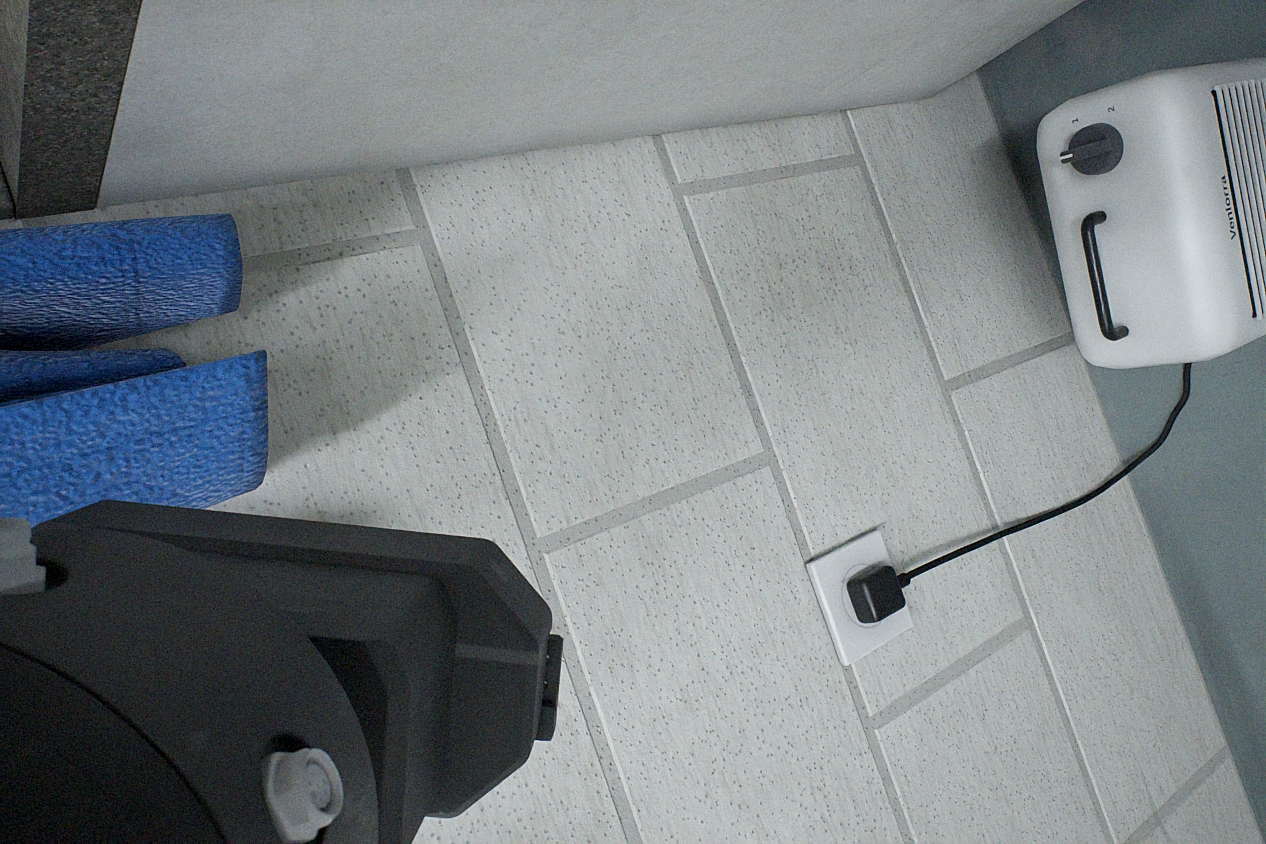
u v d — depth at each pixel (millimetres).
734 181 869
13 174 532
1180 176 745
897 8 736
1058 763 916
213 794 116
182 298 524
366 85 558
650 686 716
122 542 149
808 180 915
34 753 101
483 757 214
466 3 509
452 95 611
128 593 134
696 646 743
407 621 185
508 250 735
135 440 439
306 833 130
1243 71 794
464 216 722
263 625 147
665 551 748
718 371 811
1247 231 771
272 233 647
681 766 715
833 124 949
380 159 670
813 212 909
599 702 693
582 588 705
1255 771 1042
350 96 565
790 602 797
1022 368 1016
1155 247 767
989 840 851
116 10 414
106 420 425
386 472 651
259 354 454
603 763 686
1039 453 1000
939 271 982
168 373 432
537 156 766
